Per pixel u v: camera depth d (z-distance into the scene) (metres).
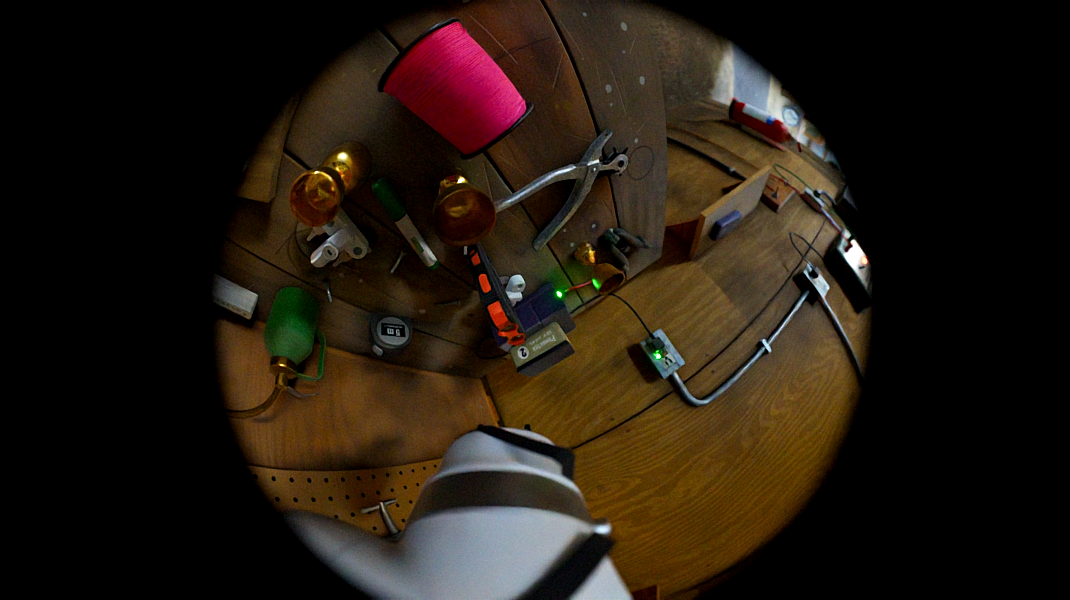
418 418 0.360
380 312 0.278
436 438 0.366
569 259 0.391
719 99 0.784
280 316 0.127
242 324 0.102
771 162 0.470
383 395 0.318
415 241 0.211
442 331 0.389
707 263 0.530
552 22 0.076
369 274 0.223
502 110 0.105
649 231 0.427
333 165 0.090
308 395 0.148
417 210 0.199
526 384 0.646
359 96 0.074
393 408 0.321
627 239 0.378
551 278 0.414
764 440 0.295
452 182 0.170
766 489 0.227
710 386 0.427
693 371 0.462
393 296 0.271
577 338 0.633
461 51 0.059
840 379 0.188
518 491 0.053
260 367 0.117
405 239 0.222
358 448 0.210
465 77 0.074
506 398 0.656
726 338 0.445
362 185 0.142
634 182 0.296
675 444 0.415
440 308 0.339
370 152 0.123
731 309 0.460
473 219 0.180
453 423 0.437
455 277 0.305
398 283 0.259
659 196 0.345
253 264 0.096
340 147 0.091
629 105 0.178
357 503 0.137
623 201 0.324
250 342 0.111
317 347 0.233
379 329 0.257
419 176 0.170
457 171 0.174
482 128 0.111
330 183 0.088
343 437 0.198
